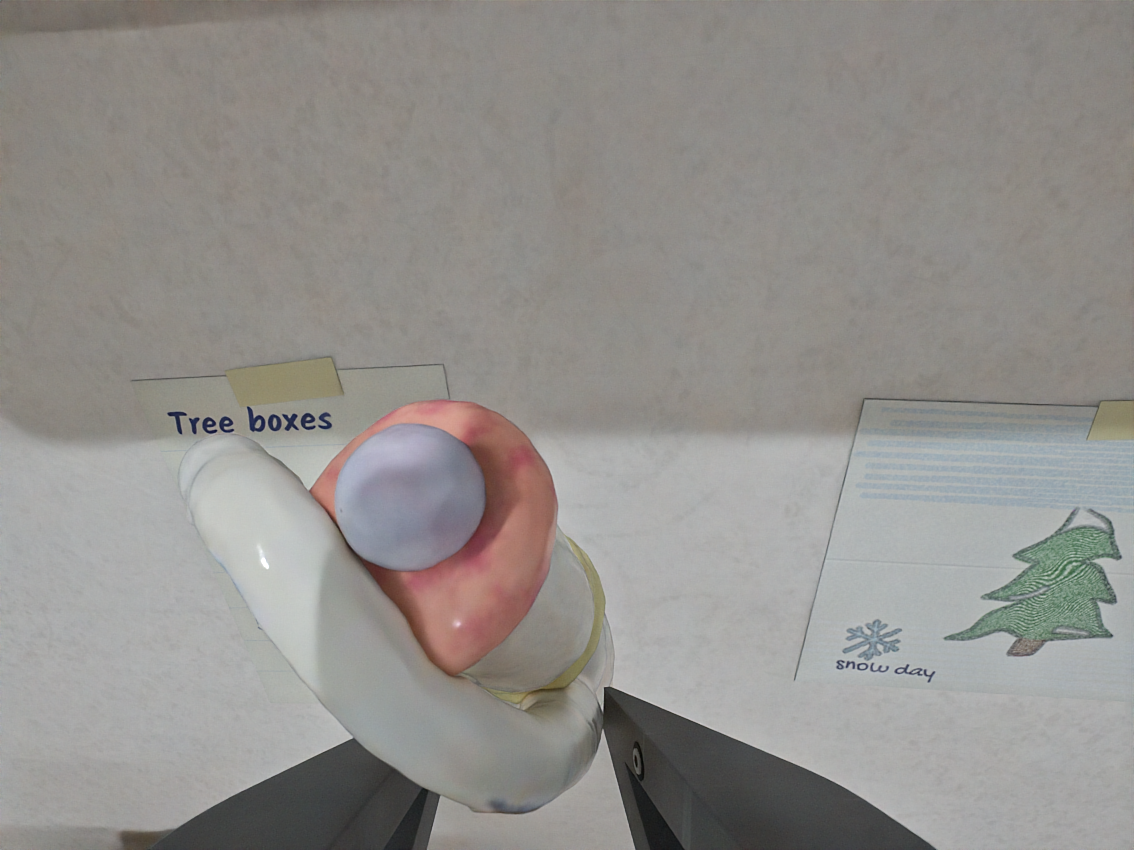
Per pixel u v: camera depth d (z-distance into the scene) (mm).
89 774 382
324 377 242
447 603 72
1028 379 223
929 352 221
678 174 200
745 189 201
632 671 306
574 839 375
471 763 70
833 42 181
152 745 364
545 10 182
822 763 326
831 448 241
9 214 223
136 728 357
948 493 245
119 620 317
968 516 249
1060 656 279
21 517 289
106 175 214
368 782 85
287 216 216
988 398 227
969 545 255
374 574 75
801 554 266
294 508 71
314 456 259
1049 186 194
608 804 357
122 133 207
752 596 278
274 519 69
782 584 274
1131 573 256
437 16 185
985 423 230
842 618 278
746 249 209
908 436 235
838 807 74
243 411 252
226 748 359
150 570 299
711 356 228
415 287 224
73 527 290
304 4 186
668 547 269
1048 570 258
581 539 271
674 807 88
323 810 76
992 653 281
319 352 239
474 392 242
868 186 198
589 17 182
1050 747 308
